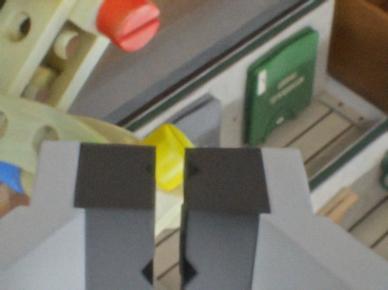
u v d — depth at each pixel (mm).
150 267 128
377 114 2953
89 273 124
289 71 2730
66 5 574
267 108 2751
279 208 121
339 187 2450
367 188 2586
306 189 125
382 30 2776
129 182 125
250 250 123
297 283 116
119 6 570
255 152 132
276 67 2663
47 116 547
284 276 118
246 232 122
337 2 2852
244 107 2715
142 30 581
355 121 2898
